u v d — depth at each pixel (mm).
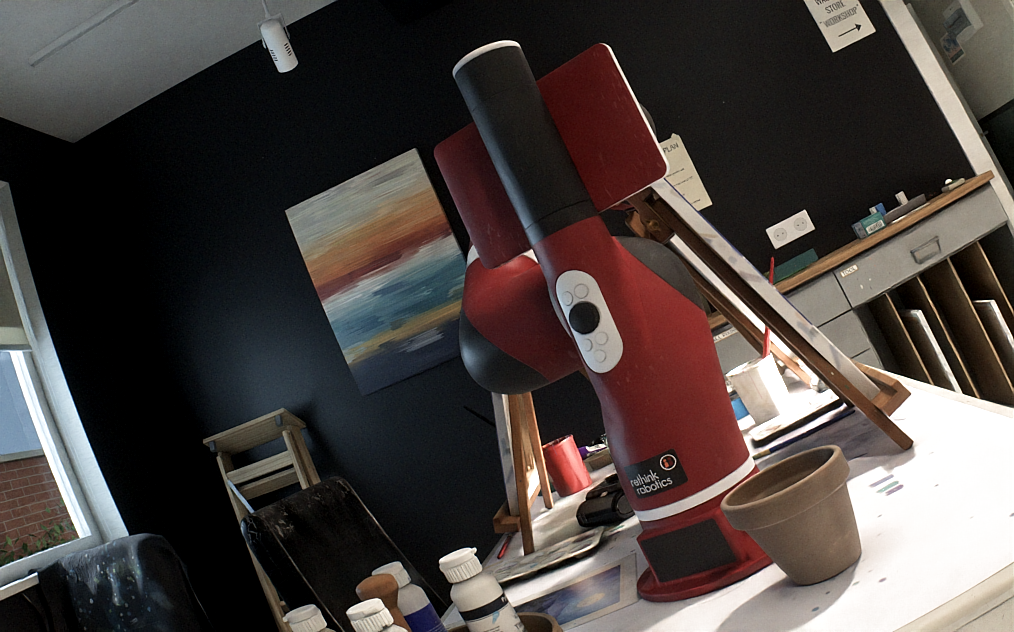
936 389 1104
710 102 3408
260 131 3400
